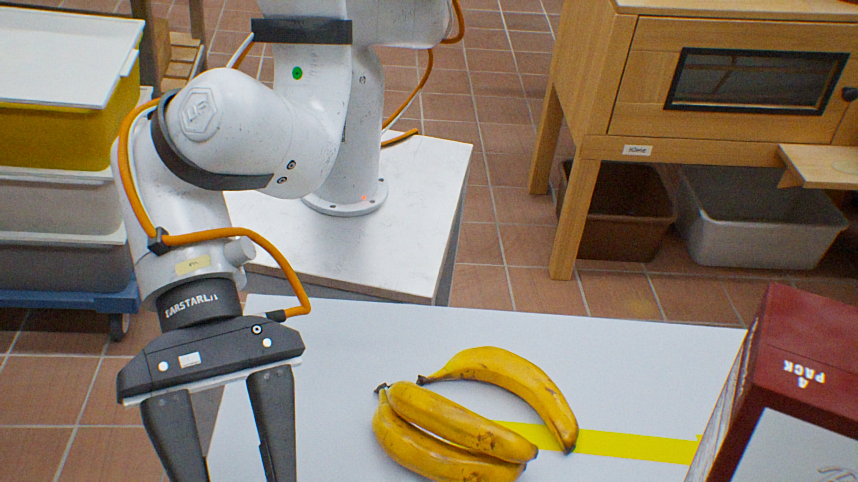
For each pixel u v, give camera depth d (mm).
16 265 1958
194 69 2811
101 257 1949
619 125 2144
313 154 661
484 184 2810
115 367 2050
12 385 1988
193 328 606
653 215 2590
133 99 2017
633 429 819
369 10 980
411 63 3470
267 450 598
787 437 488
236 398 807
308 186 677
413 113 3146
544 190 2778
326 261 1057
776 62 2204
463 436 722
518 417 817
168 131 613
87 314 2182
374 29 994
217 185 618
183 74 2739
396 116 1247
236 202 1139
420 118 3122
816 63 2211
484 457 741
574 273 2478
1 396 1962
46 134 1762
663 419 833
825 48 2045
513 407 827
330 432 784
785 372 487
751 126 2160
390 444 748
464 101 3253
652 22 1987
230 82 590
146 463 1845
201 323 609
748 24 2001
